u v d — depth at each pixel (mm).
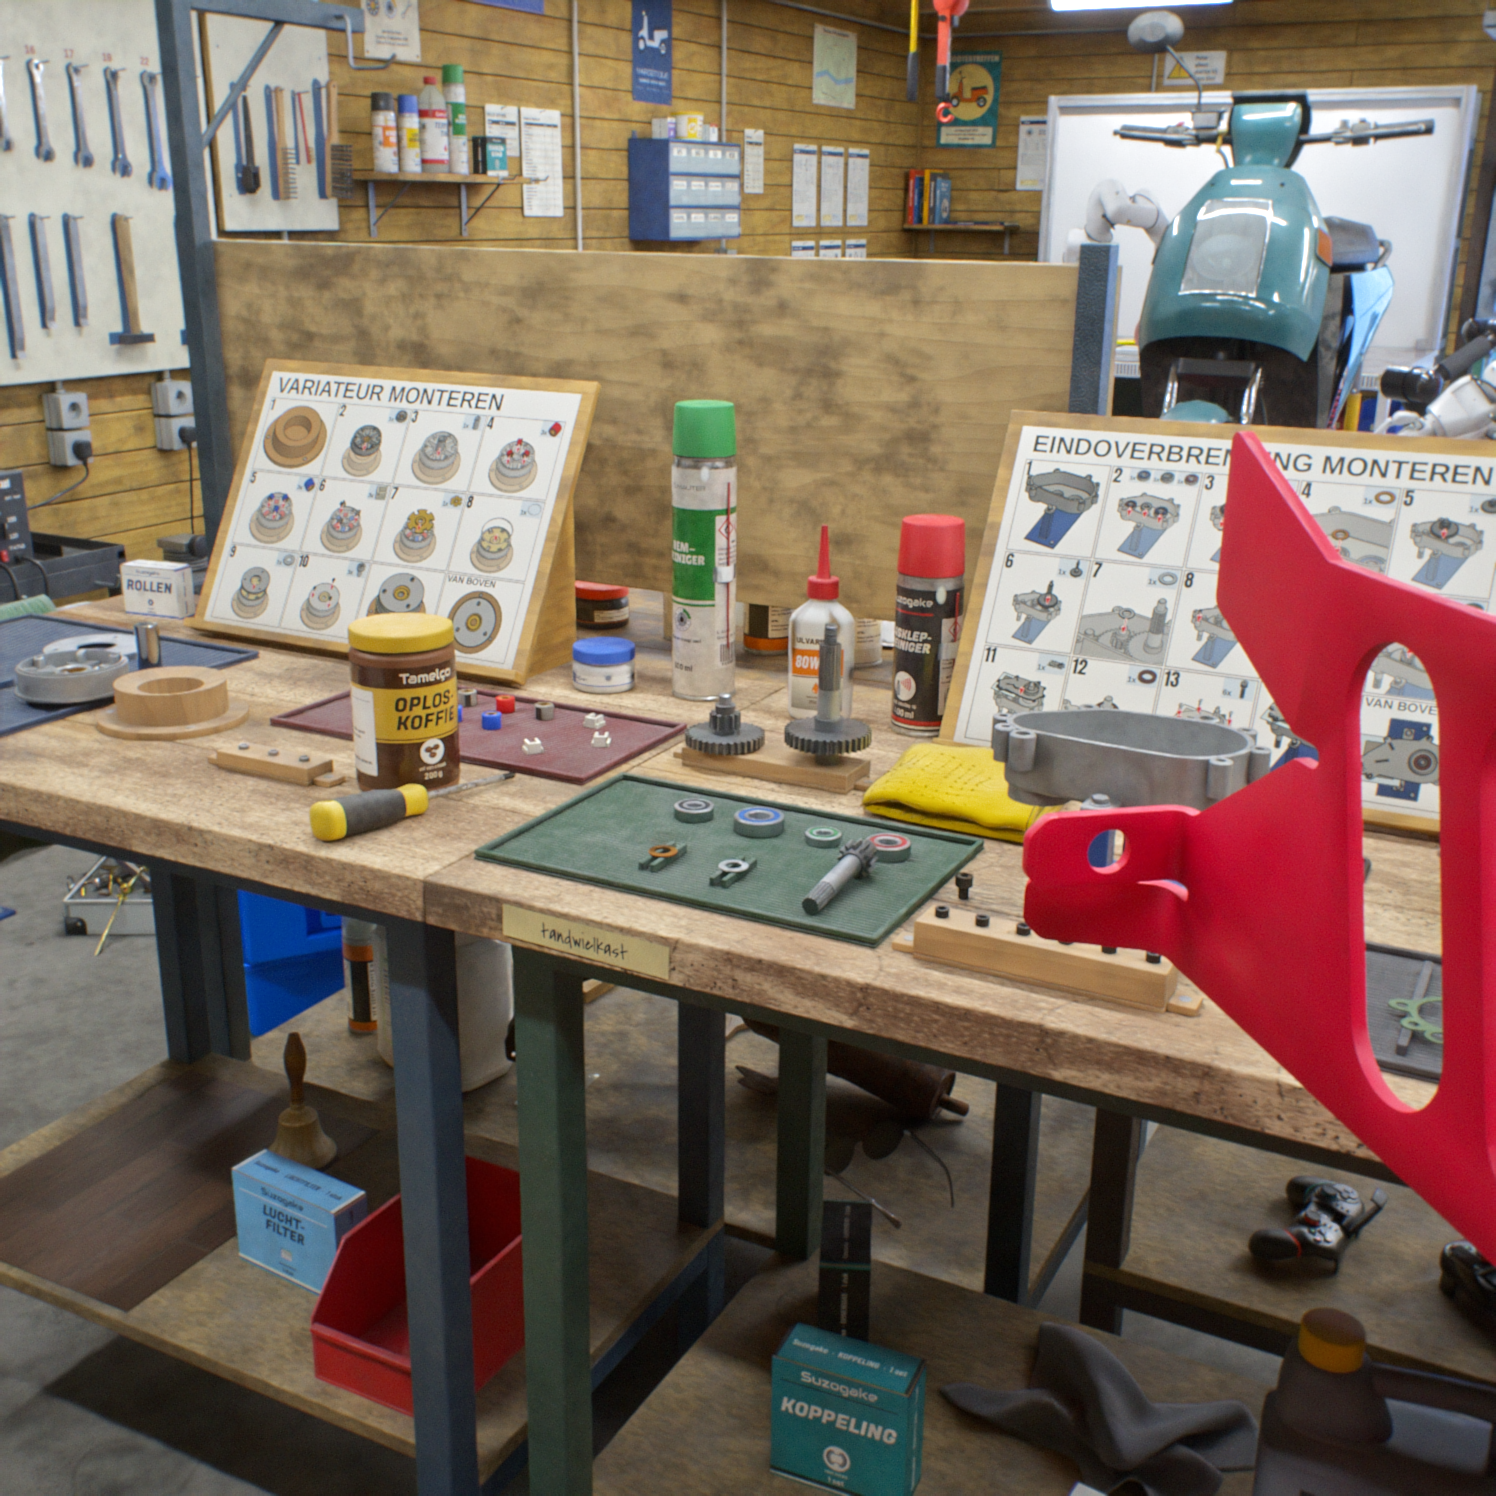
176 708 1536
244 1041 2340
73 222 3756
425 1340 1432
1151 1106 1050
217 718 1566
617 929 1149
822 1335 1492
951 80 7847
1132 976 1031
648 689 1705
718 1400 1595
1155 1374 1639
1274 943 753
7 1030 2853
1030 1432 1554
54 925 3263
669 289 1798
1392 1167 673
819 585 1561
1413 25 6919
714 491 1601
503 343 1916
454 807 1366
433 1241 1394
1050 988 1060
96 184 3821
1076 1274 2232
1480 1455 1260
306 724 1552
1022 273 1617
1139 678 1433
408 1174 1386
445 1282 1408
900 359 1698
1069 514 1490
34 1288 1757
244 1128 2048
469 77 4987
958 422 1687
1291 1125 957
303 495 1863
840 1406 1452
